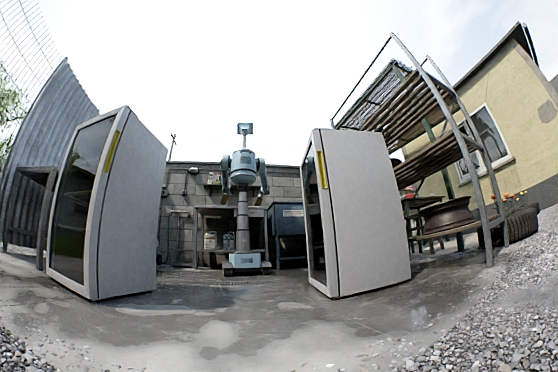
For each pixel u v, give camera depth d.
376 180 0.910
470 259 0.703
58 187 0.531
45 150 0.772
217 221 3.052
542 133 0.807
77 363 0.095
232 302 0.763
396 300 0.536
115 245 0.577
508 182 1.531
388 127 1.448
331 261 0.768
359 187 0.892
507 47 0.973
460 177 2.533
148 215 0.842
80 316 0.253
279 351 0.323
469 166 0.599
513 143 1.390
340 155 0.948
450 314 0.283
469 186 2.331
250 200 3.313
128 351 0.212
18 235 0.436
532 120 0.953
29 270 0.307
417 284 0.650
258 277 1.651
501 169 1.665
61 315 0.198
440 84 0.877
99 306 0.377
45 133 0.741
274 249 3.112
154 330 0.352
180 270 1.967
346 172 0.916
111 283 0.503
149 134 0.866
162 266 2.204
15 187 0.432
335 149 0.959
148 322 0.393
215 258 2.837
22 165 0.506
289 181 3.610
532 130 0.988
